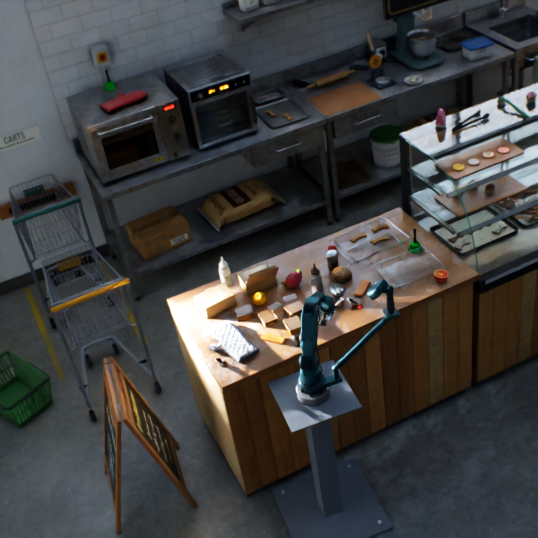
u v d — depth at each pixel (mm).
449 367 4487
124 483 4519
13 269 5965
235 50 5876
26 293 5997
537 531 3992
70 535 4291
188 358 4374
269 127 5668
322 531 4118
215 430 4431
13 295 5997
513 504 4127
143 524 4292
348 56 6301
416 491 4255
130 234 5840
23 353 5476
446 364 4461
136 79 5518
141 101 5238
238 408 3904
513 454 4367
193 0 5551
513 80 6367
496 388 4745
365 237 4478
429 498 4213
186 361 4483
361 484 4314
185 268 6009
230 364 3864
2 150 5482
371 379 4240
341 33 6199
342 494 4278
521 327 4601
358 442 4543
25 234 5359
